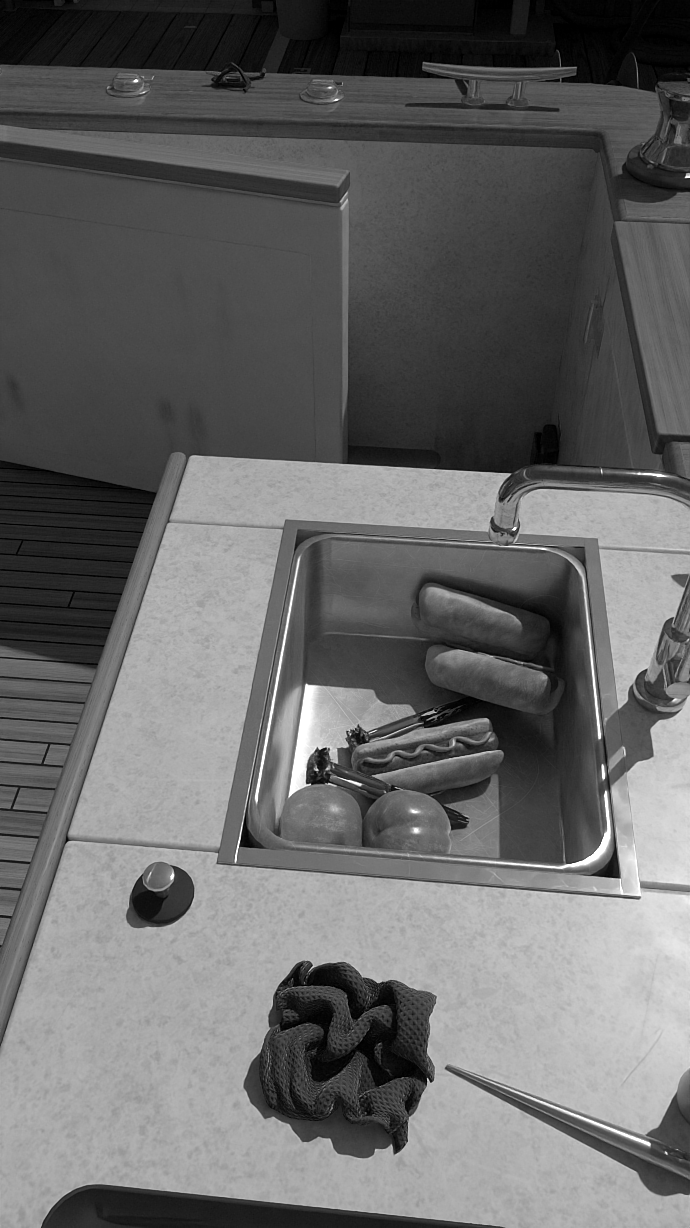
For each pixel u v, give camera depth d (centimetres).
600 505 108.4
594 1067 68.1
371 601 110.7
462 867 78.2
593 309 177.4
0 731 199.2
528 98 202.9
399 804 89.8
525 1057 68.6
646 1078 67.6
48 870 78.2
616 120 195.0
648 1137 64.0
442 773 97.9
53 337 219.5
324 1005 68.8
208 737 87.2
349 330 227.5
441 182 201.5
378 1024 67.1
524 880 77.5
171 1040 69.4
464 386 235.4
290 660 97.2
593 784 84.9
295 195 178.5
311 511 107.8
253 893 77.0
